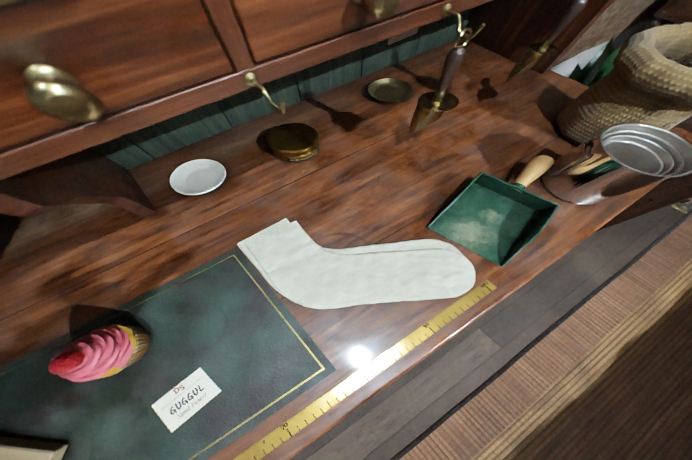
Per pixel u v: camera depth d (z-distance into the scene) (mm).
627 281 1146
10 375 267
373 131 423
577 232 333
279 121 437
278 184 376
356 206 357
